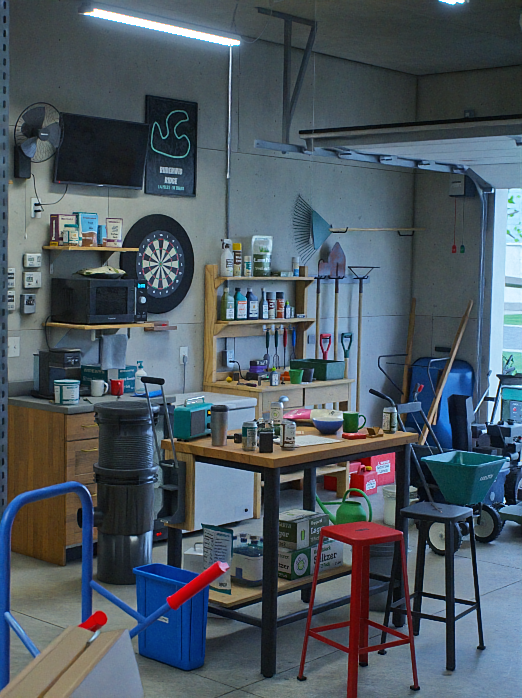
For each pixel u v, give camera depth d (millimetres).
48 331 7281
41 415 6808
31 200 7116
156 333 7970
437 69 9737
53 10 7156
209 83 8199
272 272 8732
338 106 9294
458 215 9870
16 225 7051
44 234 7212
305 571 5677
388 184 9862
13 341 7082
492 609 6060
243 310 8382
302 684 4936
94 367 7368
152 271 7854
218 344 8434
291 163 8910
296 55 8875
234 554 5539
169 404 7282
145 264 7802
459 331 9717
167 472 5288
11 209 7017
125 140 7513
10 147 6984
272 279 8547
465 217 9825
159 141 7868
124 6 7525
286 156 8862
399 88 9894
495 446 8584
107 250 7276
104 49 7474
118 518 6344
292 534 5667
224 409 5173
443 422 9695
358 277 9508
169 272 7972
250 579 5476
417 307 10180
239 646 5404
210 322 8261
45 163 7184
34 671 1803
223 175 8363
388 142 7353
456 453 7553
